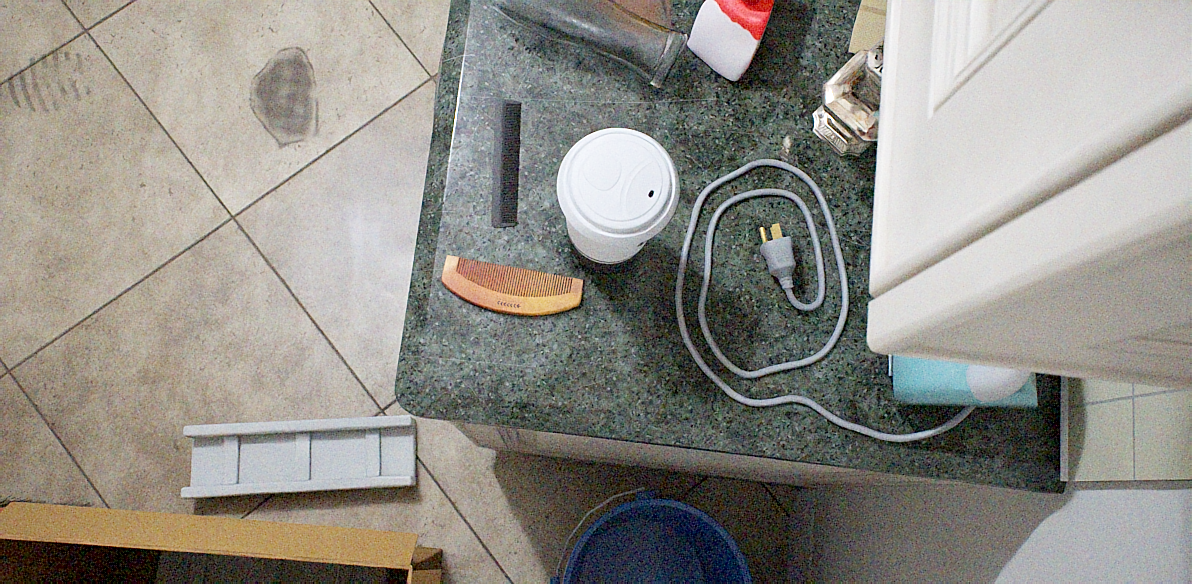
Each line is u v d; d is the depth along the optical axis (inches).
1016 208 10.92
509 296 35.51
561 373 35.34
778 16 38.42
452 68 37.73
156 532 52.33
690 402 35.32
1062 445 35.35
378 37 75.92
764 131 37.47
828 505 63.19
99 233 72.07
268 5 76.06
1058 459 35.44
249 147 73.78
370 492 69.18
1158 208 8.42
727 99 37.67
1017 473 35.51
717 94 37.69
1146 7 9.25
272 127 74.16
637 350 35.62
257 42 75.44
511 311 35.36
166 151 73.48
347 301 71.79
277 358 70.78
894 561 51.04
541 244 36.26
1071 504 35.28
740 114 37.57
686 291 36.12
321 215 72.99
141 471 68.91
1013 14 12.17
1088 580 33.81
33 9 75.21
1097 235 9.27
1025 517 38.33
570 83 37.55
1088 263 9.54
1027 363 15.11
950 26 13.82
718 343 35.78
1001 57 11.79
